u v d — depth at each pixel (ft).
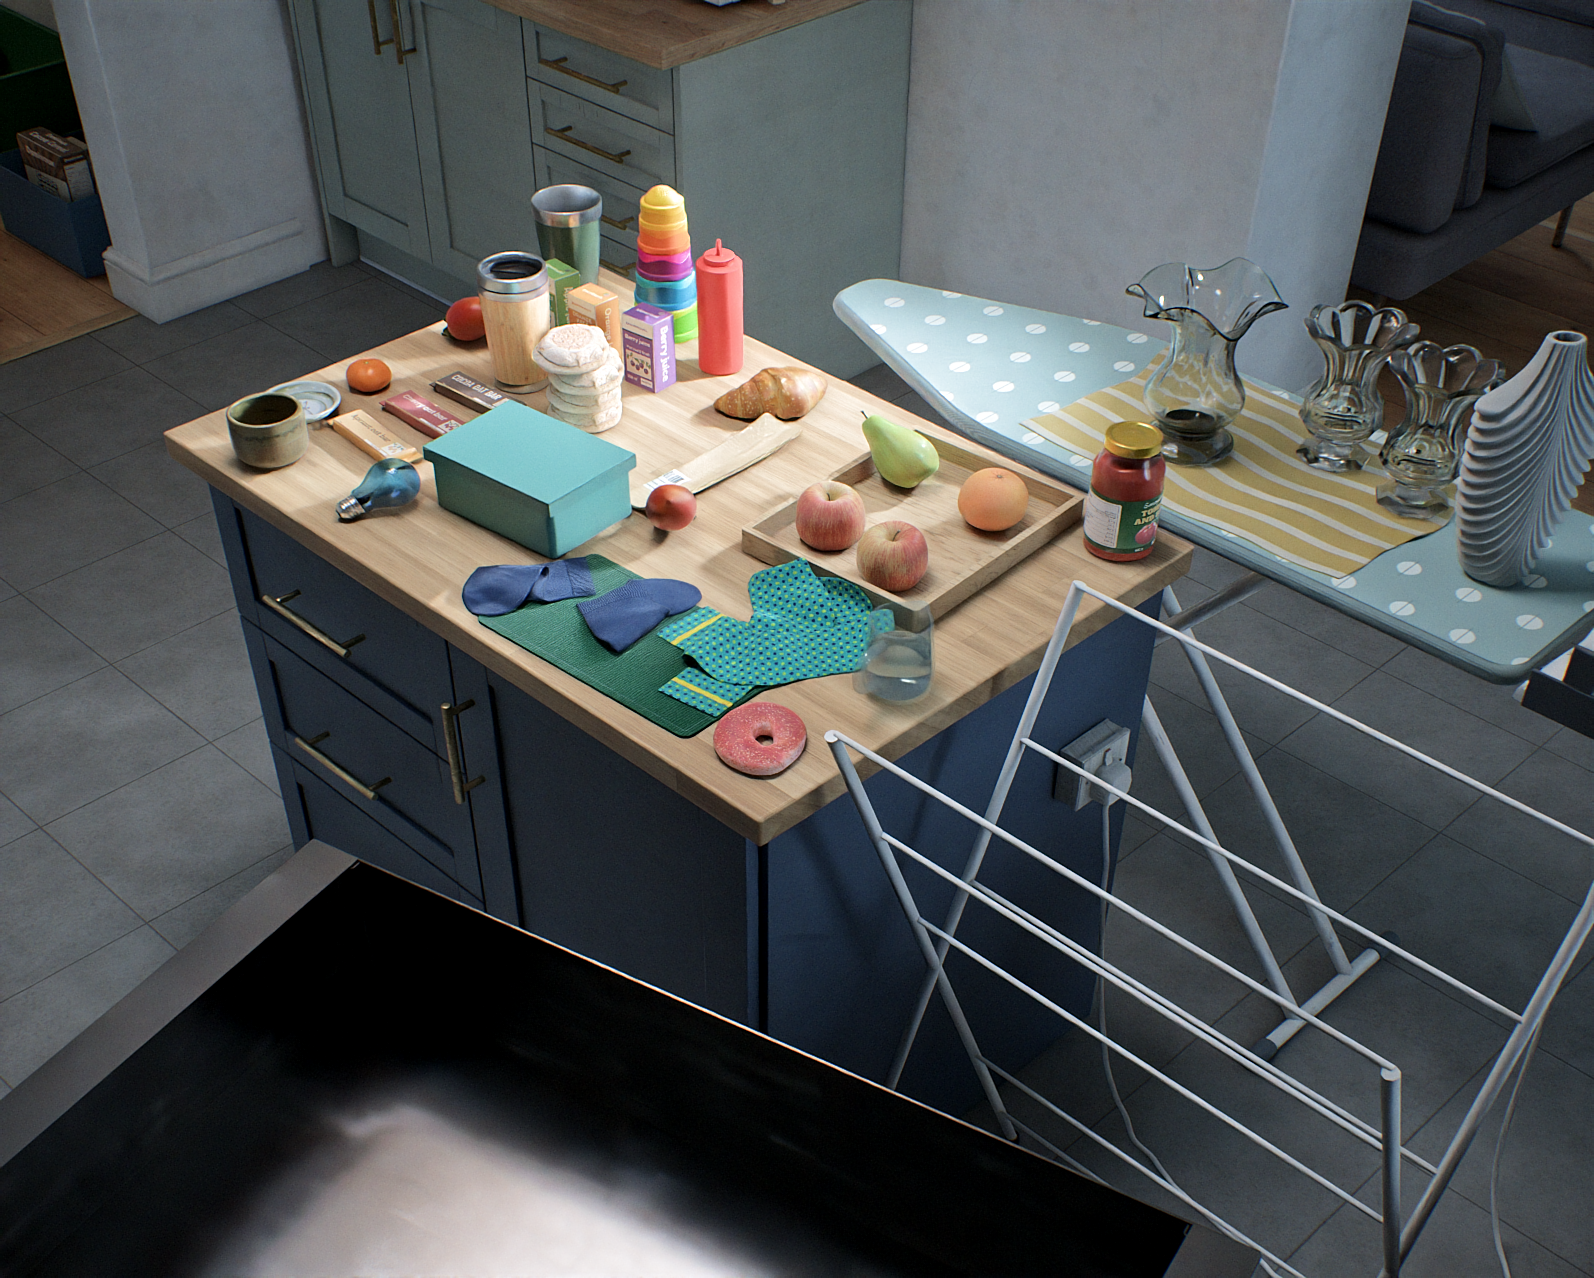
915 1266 5.642
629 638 6.778
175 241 14.287
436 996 6.243
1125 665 7.624
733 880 6.576
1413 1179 8.524
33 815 10.324
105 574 12.015
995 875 7.758
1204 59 11.089
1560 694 6.618
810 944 6.974
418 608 7.070
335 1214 5.778
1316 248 12.105
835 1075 5.358
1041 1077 8.962
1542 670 6.697
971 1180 5.336
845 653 6.774
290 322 14.502
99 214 14.801
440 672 7.369
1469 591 7.244
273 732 8.905
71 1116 5.533
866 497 7.515
